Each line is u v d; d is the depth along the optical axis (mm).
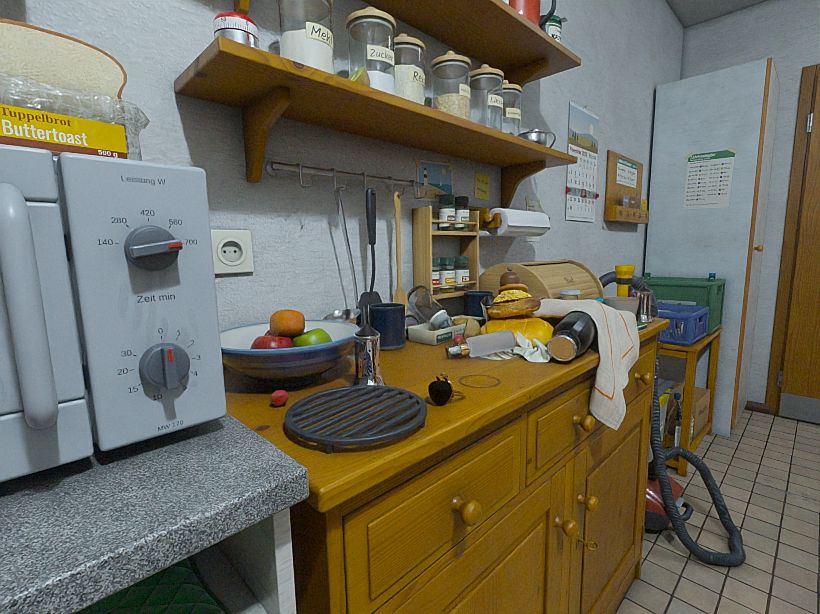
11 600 216
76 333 320
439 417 533
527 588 757
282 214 829
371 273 1006
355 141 938
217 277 750
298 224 856
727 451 2136
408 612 518
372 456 436
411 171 1070
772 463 2012
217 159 732
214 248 733
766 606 1223
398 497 484
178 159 689
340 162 914
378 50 770
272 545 361
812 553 1427
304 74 620
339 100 718
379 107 756
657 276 2451
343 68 898
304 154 851
